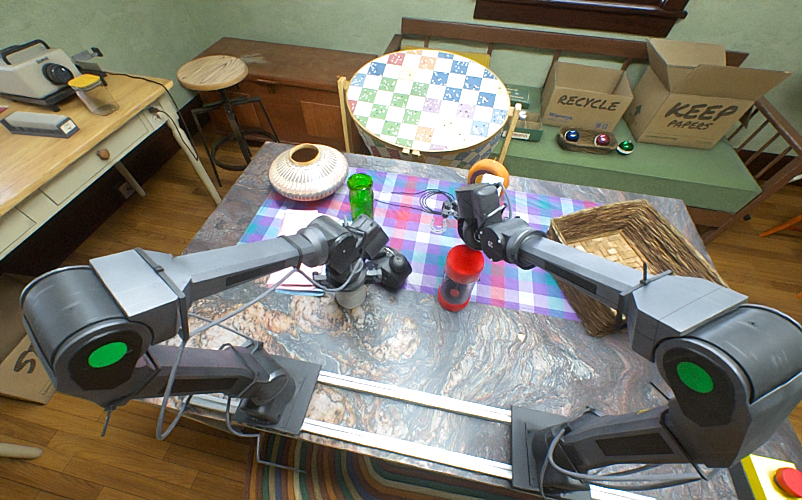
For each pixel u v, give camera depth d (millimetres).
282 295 764
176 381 345
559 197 986
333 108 1938
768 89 1348
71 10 1552
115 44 1770
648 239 825
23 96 1180
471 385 649
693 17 1655
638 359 688
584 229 850
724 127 1514
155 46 1996
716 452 258
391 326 722
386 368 666
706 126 1524
